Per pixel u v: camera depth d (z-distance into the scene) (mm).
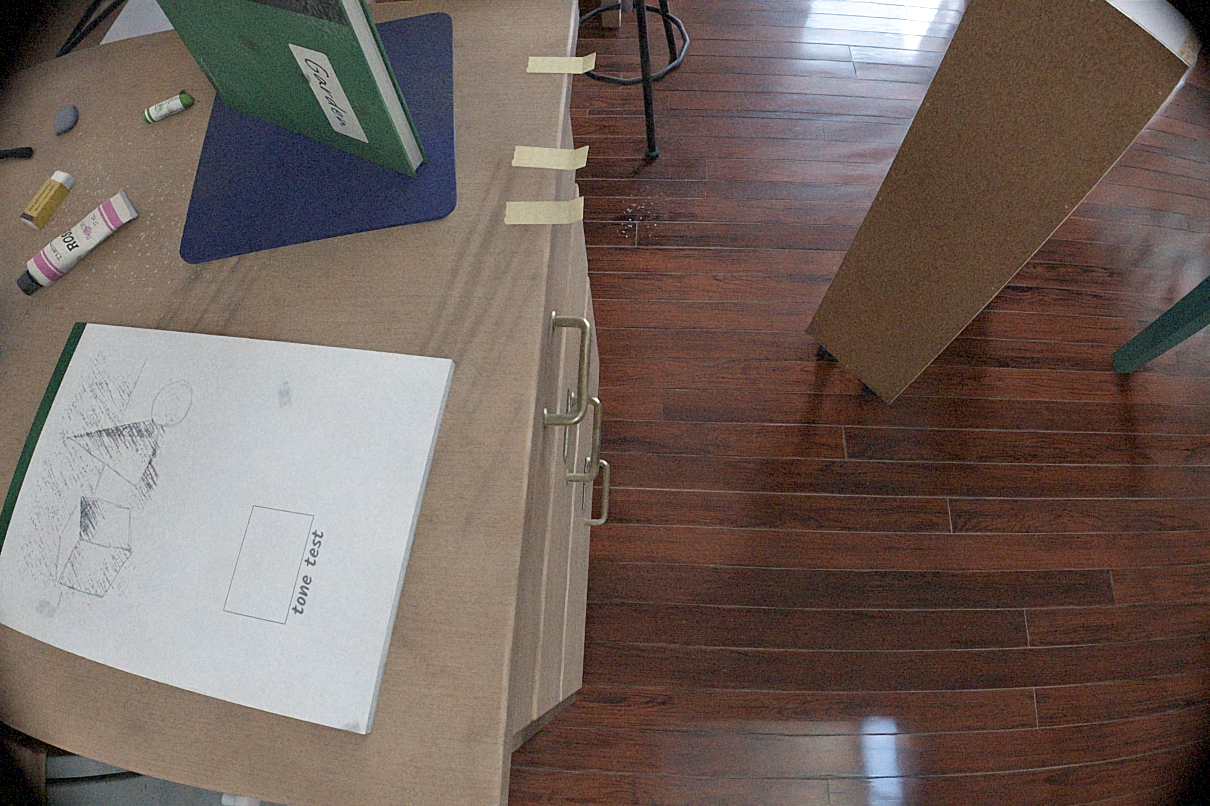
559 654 624
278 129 458
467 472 351
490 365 376
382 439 351
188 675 304
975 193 653
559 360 565
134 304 406
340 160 441
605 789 938
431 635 318
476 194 427
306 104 410
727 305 1258
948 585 1033
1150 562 1025
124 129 478
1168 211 1324
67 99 505
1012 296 1244
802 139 1422
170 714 304
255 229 420
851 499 1098
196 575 324
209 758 296
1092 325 1213
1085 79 477
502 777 295
